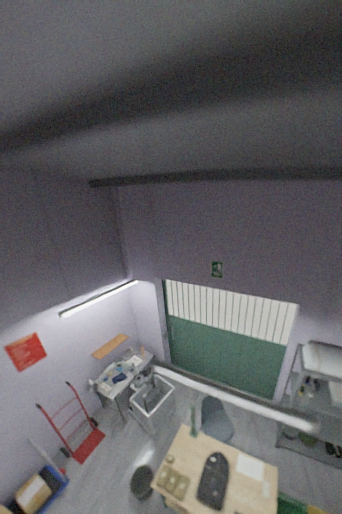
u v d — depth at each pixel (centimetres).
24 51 39.0
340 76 35.9
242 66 41.5
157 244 258.8
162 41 37.8
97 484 199.5
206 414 249.9
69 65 43.9
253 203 191.4
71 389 236.7
